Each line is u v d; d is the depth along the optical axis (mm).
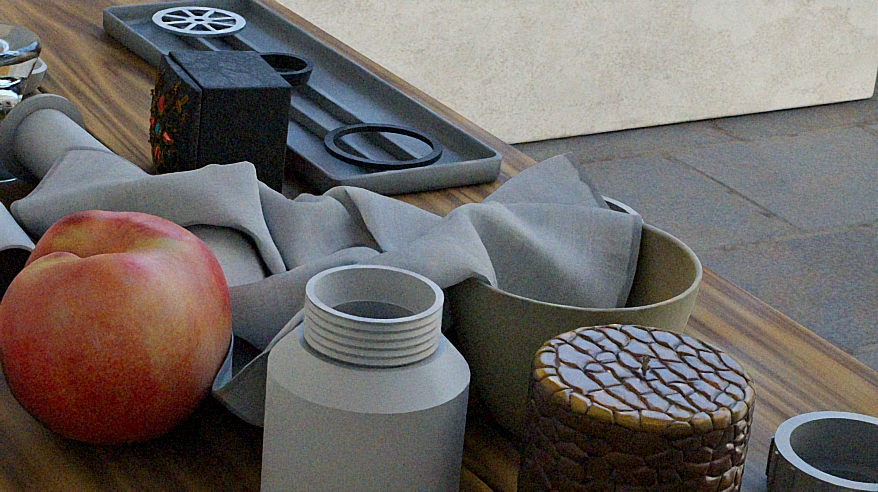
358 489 641
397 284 669
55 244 726
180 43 1185
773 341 868
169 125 952
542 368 650
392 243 853
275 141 962
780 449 727
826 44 3945
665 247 783
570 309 710
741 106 3888
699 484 635
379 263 712
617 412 626
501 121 3589
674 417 626
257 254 851
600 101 3693
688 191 3484
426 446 642
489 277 726
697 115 3835
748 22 3812
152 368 691
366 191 886
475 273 721
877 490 704
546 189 861
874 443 755
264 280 778
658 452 626
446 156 1042
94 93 1097
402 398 634
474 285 727
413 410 634
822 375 841
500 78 3550
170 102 953
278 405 646
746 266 3188
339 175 1003
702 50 3778
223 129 948
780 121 3900
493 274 731
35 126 942
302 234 844
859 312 3060
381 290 670
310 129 1060
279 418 647
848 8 3939
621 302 783
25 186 961
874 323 3026
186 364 700
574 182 863
